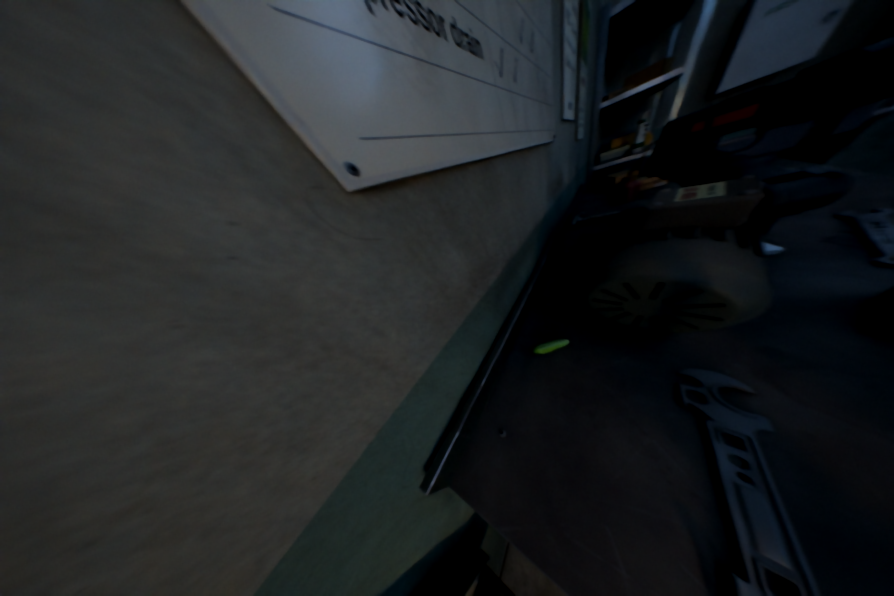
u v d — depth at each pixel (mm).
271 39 64
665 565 121
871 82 157
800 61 1035
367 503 130
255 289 73
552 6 312
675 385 197
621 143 1342
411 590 187
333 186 90
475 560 262
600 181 1940
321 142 78
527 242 362
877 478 123
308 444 95
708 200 176
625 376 219
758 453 143
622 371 224
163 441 61
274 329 79
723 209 174
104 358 52
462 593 211
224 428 71
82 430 50
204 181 61
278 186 75
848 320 197
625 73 1353
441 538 225
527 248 367
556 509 154
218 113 62
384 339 125
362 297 109
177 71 55
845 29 984
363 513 128
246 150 67
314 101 75
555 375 246
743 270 146
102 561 55
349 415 111
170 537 64
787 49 1023
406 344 141
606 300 225
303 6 69
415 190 130
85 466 51
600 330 280
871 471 126
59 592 51
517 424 213
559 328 307
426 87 118
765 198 240
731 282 146
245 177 68
